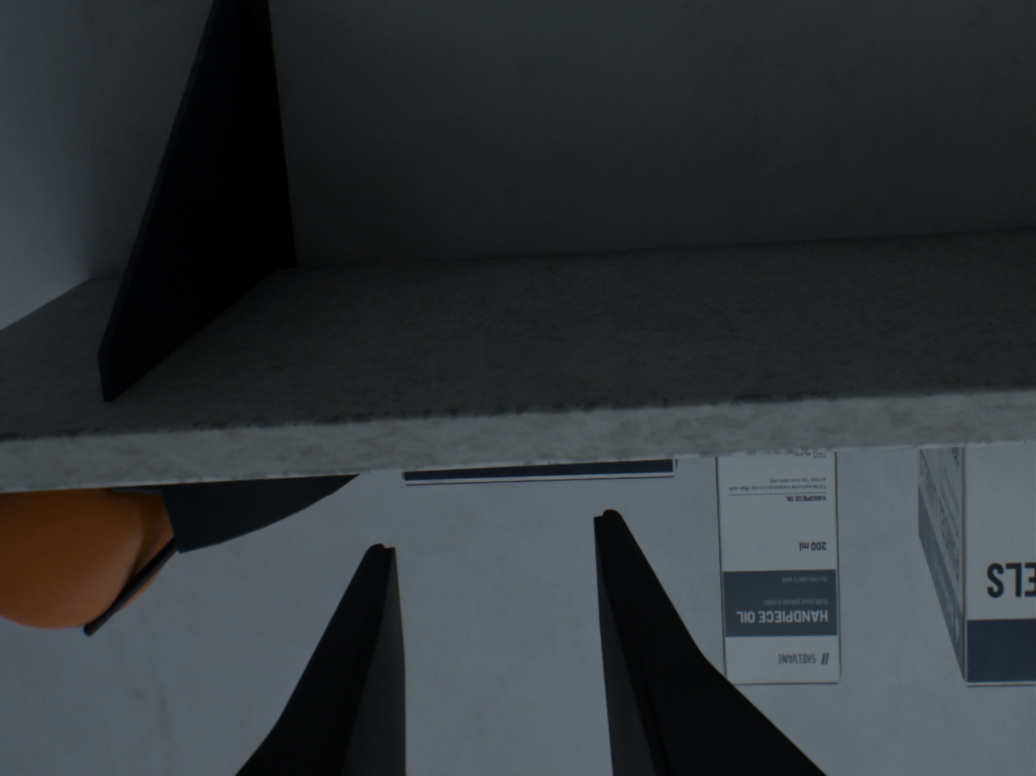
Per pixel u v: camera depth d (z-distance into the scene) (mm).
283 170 709
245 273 676
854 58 684
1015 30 677
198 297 617
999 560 533
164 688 781
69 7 701
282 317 630
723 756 89
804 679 591
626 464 570
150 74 706
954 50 681
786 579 582
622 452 493
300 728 96
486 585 757
